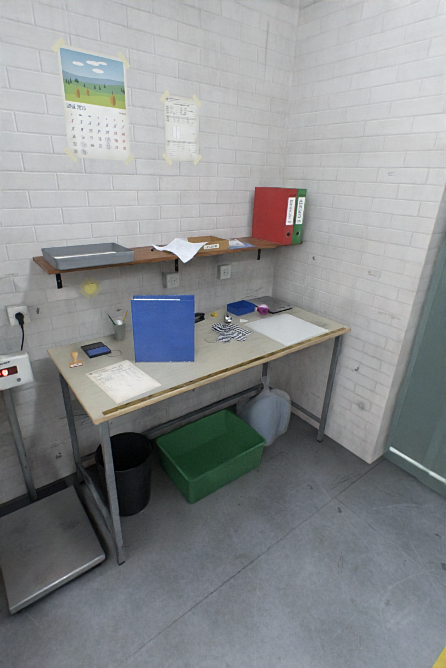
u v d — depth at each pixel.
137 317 1.617
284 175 2.411
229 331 2.047
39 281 1.728
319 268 2.352
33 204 1.601
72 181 1.664
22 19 1.368
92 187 1.725
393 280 1.971
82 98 1.572
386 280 2.003
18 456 1.839
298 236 2.220
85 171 1.682
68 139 1.594
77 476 2.158
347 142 2.005
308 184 2.274
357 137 1.953
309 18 2.020
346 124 1.986
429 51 1.603
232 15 1.843
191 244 1.840
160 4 1.629
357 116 1.927
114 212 1.829
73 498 1.942
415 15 1.615
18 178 1.535
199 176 2.048
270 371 2.989
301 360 2.672
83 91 1.566
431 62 1.606
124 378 1.577
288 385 2.850
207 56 1.839
